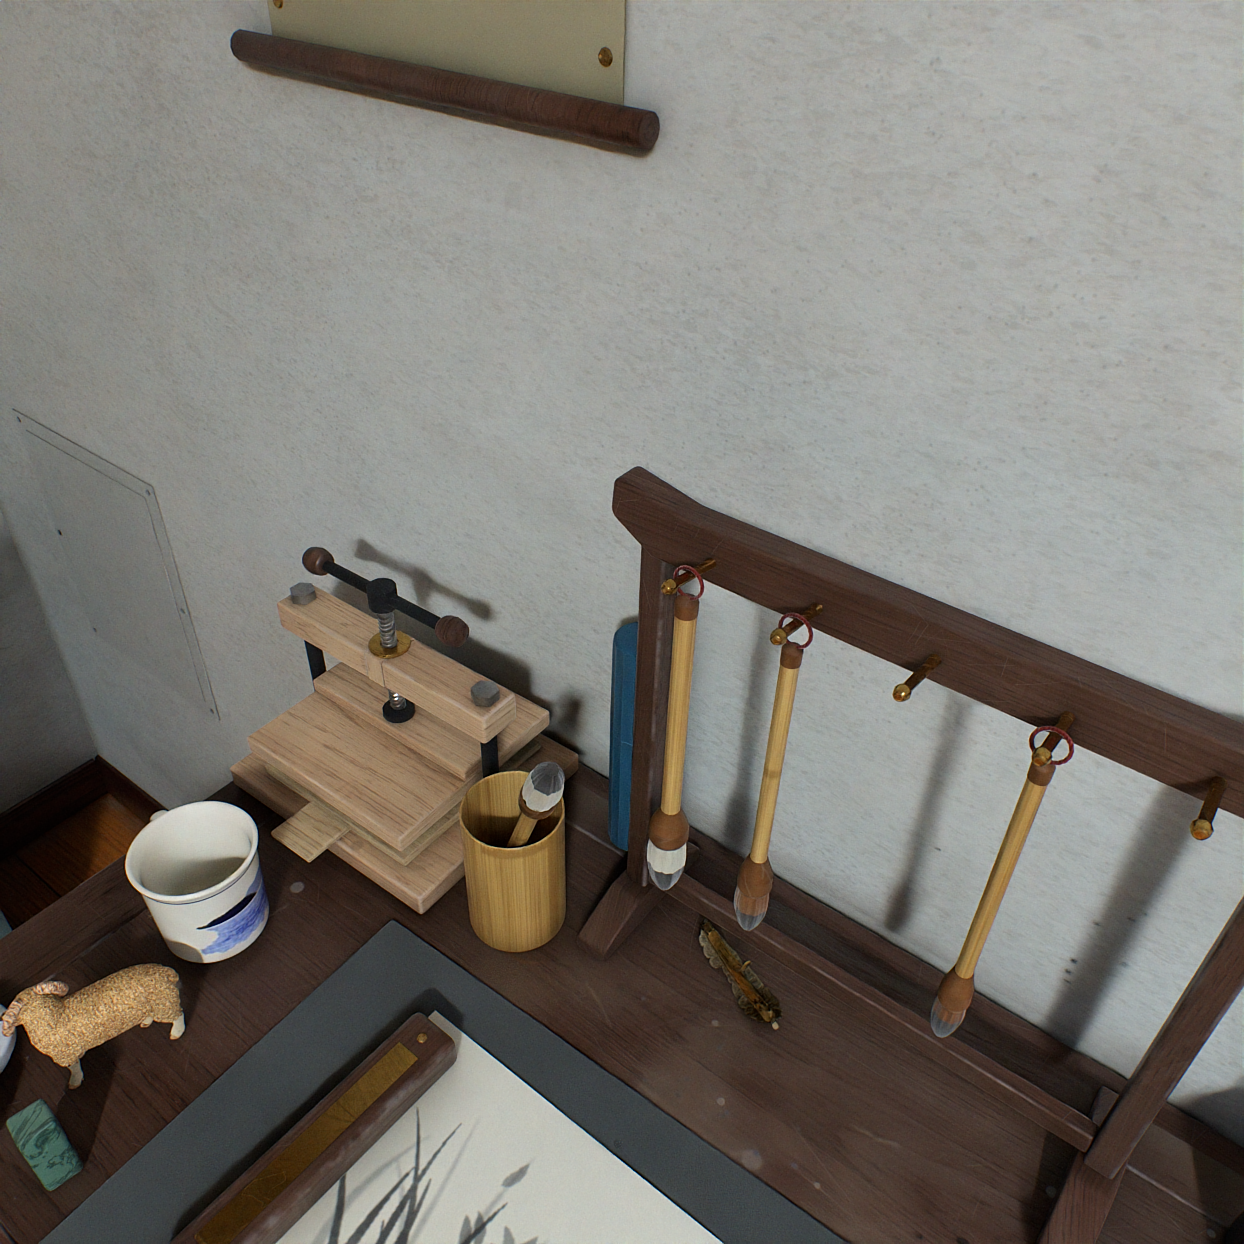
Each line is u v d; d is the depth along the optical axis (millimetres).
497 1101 668
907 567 612
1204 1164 653
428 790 794
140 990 661
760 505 657
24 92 948
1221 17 402
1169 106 426
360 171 731
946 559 593
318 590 853
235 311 910
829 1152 653
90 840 1792
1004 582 578
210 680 1356
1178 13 409
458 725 762
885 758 696
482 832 766
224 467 1058
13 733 1692
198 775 1568
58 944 756
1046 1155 655
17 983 731
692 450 669
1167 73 421
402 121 685
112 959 748
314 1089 673
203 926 707
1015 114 462
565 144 615
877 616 517
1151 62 422
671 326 632
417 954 754
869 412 578
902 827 717
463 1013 718
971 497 565
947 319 525
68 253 1041
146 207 917
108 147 908
